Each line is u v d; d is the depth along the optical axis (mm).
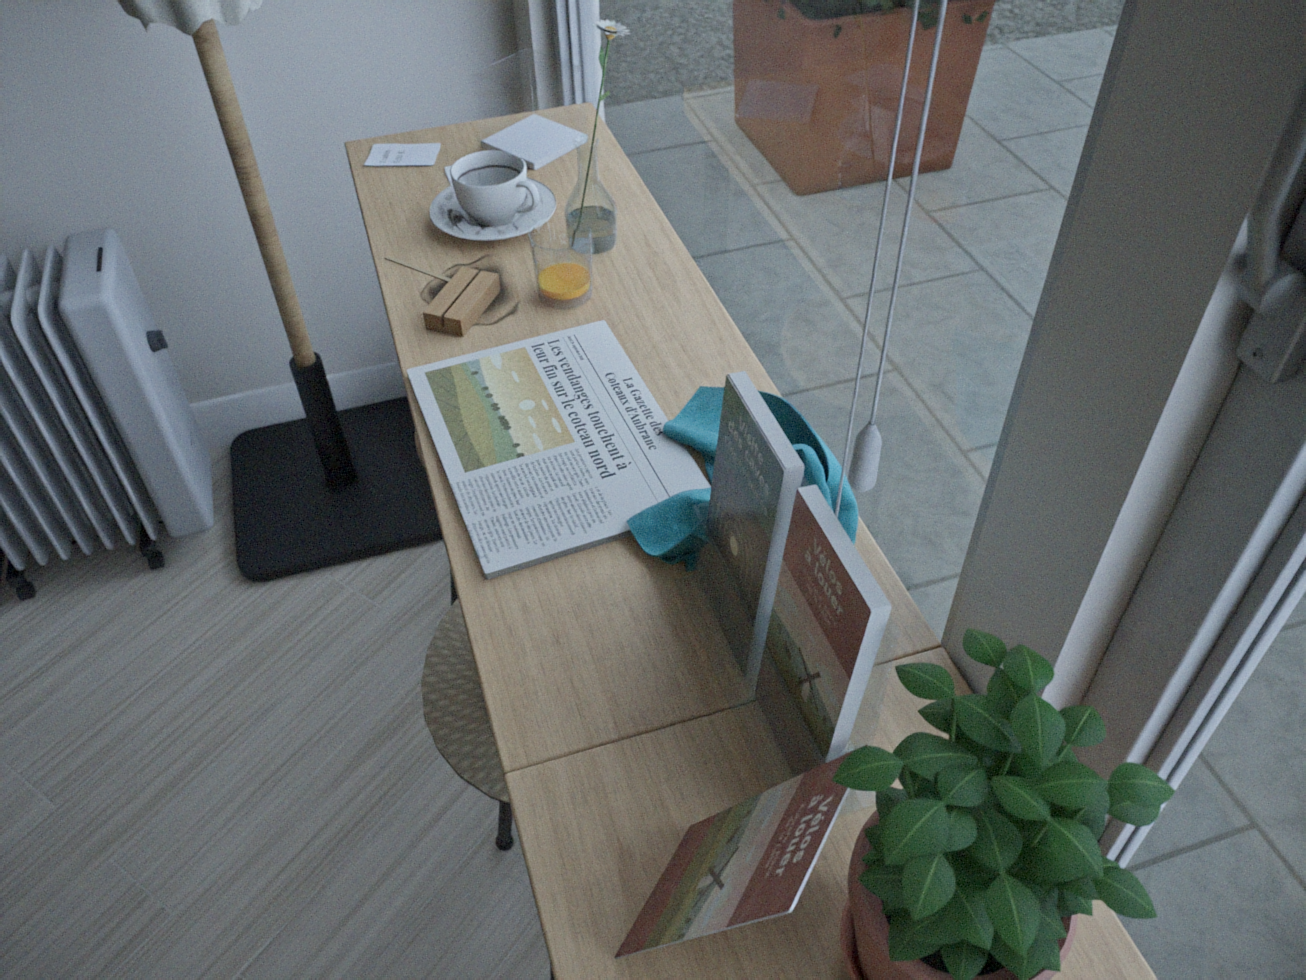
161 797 1731
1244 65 431
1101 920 662
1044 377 615
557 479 941
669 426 974
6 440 1827
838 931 661
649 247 1221
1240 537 543
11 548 1946
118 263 1777
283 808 1713
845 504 898
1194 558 579
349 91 1921
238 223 2023
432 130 1439
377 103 1952
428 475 961
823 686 652
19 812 1716
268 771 1762
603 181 1331
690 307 1136
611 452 964
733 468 734
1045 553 657
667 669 804
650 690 791
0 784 1753
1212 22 441
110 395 1785
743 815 634
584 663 809
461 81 1973
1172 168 482
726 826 646
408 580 2052
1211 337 497
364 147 1408
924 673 520
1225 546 555
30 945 1562
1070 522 623
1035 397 628
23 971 1535
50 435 1810
